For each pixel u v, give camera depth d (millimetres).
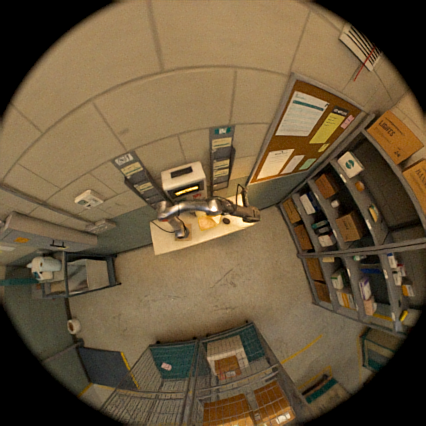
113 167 350
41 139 119
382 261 421
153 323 1254
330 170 1101
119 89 155
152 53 116
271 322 1275
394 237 455
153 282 1513
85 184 338
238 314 1356
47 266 496
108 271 1395
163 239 873
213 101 274
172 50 123
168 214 427
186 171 484
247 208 607
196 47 129
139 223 885
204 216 944
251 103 302
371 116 307
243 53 153
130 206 626
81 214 471
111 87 142
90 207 433
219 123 357
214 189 730
